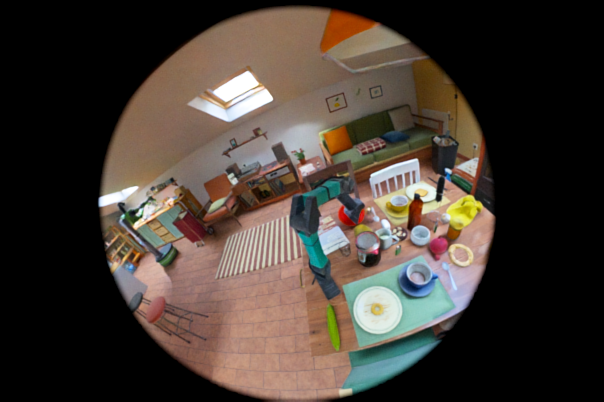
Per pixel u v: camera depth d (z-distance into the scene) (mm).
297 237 2093
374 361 543
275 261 1911
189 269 2436
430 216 742
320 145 2714
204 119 1852
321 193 563
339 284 691
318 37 1104
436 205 768
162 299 1176
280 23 833
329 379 810
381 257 706
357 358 584
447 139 1547
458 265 494
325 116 2599
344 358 899
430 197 810
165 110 1242
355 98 2412
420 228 673
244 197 3032
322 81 2092
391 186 2127
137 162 1854
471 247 515
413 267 559
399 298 529
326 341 517
